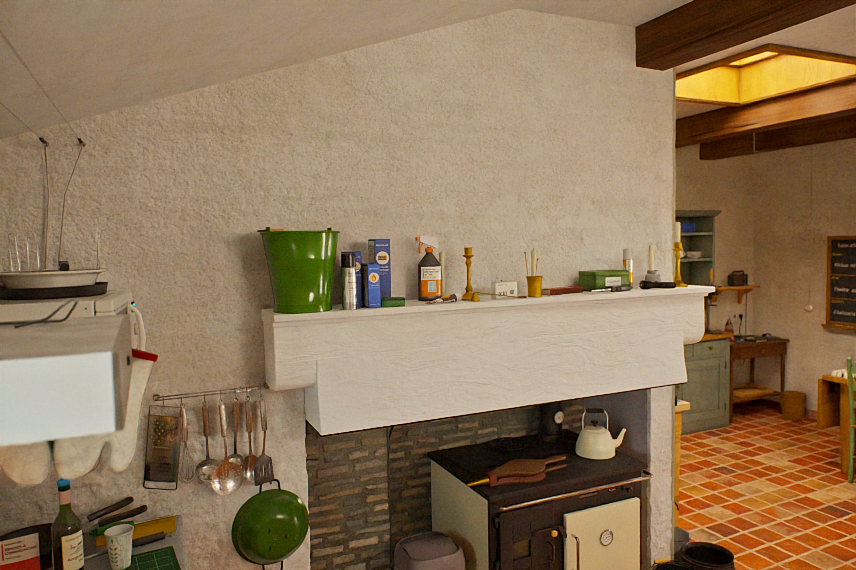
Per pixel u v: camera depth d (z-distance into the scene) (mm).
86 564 1895
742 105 4671
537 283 2564
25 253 2013
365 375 2285
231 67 2053
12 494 2030
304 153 2360
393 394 2327
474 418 3322
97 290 1835
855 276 5860
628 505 2889
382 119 2480
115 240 2115
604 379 2717
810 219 6246
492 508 2622
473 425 3315
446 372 2418
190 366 2236
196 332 2239
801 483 4684
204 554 2287
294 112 2338
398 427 3139
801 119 4295
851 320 5911
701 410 5986
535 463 2817
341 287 2450
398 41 2491
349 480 2752
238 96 2253
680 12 2718
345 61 2407
